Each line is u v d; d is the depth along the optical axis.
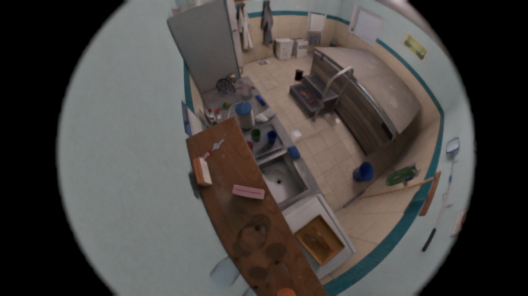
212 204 0.414
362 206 1.255
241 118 1.018
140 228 0.122
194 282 0.144
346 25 2.000
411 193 0.618
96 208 0.052
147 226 0.141
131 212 0.121
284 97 2.417
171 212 0.231
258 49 2.645
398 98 1.349
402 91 1.436
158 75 0.365
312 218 0.596
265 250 0.357
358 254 0.525
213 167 0.460
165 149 0.321
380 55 1.806
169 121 0.402
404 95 1.401
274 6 1.585
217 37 0.856
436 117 1.038
